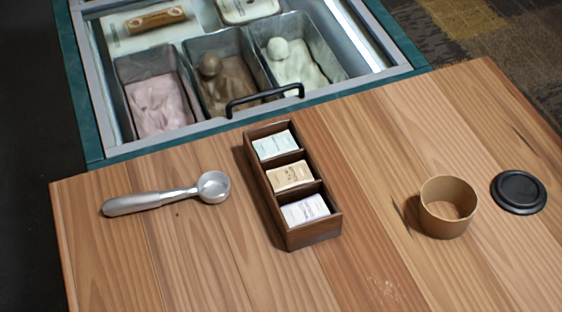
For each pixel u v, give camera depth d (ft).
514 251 2.875
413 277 2.808
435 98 3.523
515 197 3.025
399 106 3.492
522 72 8.027
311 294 2.772
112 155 3.546
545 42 8.389
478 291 2.752
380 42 4.115
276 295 2.774
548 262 2.832
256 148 3.152
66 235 3.015
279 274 2.841
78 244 2.980
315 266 2.861
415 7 8.960
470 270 2.820
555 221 2.972
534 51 8.279
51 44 8.702
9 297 6.201
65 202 3.142
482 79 3.610
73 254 2.945
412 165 3.220
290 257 2.896
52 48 8.646
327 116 3.461
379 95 3.553
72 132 7.611
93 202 3.136
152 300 2.779
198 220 3.046
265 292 2.786
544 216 2.992
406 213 3.031
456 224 2.803
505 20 8.713
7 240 6.636
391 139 3.338
